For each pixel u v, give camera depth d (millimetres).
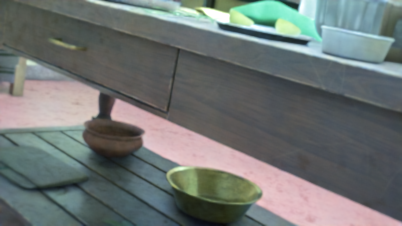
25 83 3956
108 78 1056
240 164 2954
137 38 991
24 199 1455
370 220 2465
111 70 1049
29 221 1337
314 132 731
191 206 1531
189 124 901
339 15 958
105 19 962
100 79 1075
